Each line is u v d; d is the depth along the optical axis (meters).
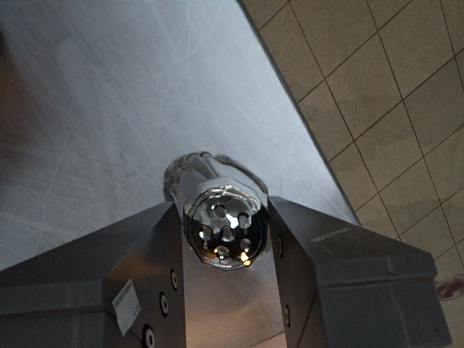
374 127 0.956
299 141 0.170
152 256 0.088
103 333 0.054
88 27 0.134
